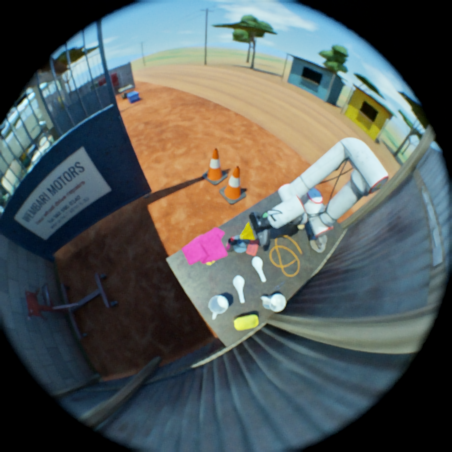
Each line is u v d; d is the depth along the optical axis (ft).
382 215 2.039
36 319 1.707
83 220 4.753
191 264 2.514
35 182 2.040
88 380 1.894
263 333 2.570
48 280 3.612
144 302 4.462
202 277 2.432
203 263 2.519
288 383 0.819
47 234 3.580
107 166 3.842
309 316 1.394
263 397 0.773
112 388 1.684
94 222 5.230
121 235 5.426
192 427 0.522
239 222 2.864
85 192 3.901
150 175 6.727
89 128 2.448
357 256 2.138
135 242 5.341
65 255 4.807
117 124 2.946
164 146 7.698
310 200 2.290
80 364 2.377
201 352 3.324
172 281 4.843
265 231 1.978
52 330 2.251
